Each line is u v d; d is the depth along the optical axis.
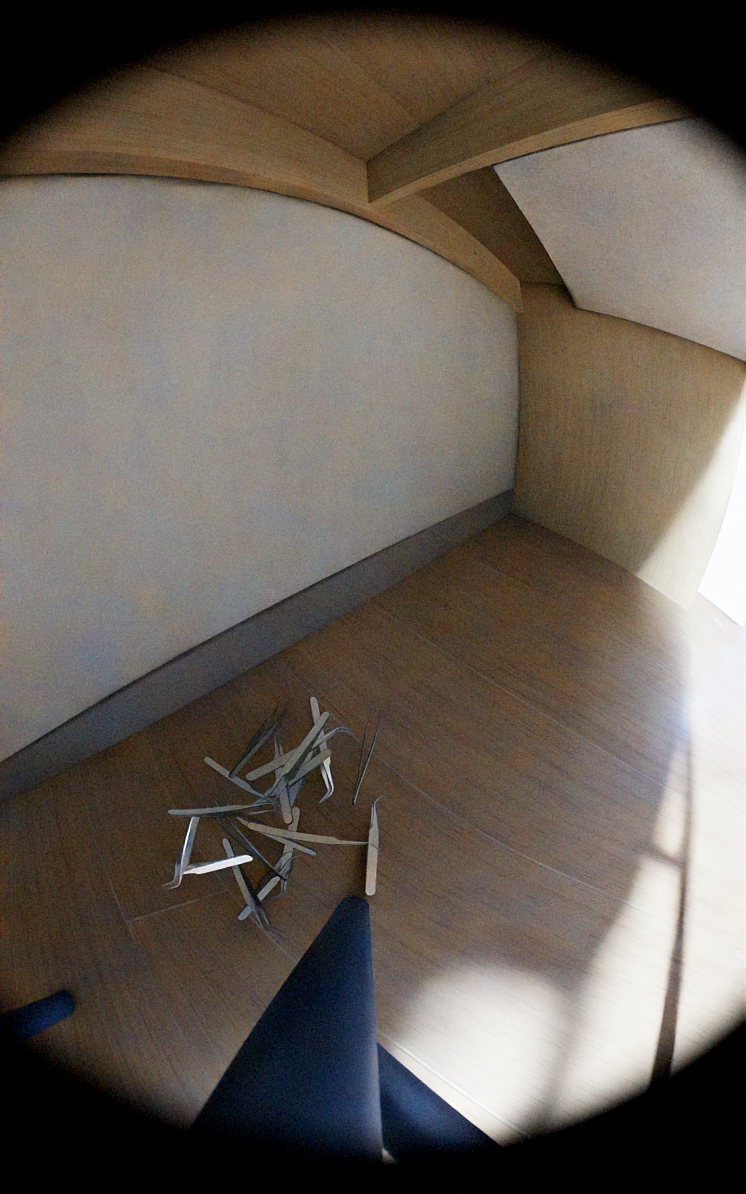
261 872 0.149
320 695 0.334
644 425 0.331
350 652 0.389
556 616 0.422
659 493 0.374
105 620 0.205
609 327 0.246
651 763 0.166
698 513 0.285
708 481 0.229
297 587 0.376
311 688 0.342
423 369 0.348
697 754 0.126
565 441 0.537
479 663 0.363
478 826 0.190
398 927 0.101
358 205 0.093
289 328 0.206
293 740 0.284
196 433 0.209
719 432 0.149
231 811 0.187
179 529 0.240
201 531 0.258
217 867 0.131
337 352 0.257
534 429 0.588
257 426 0.249
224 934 0.070
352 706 0.322
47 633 0.145
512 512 0.756
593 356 0.338
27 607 0.120
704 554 0.296
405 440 0.392
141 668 0.253
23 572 0.110
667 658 0.293
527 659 0.359
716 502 0.225
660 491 0.369
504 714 0.296
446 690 0.333
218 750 0.262
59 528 0.137
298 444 0.290
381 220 0.126
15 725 0.096
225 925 0.081
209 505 0.253
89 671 0.197
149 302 0.092
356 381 0.294
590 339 0.312
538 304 0.344
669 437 0.284
